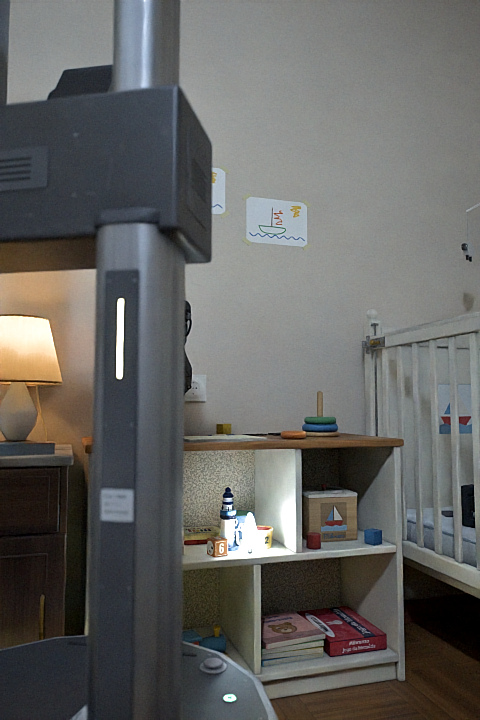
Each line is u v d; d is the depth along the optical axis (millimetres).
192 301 1711
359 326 1874
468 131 2070
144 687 572
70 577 1549
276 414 1763
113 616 577
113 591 579
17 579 1157
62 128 648
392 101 1981
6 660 1003
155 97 627
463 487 1511
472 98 2087
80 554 1561
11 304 1558
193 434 1681
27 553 1167
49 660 1003
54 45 1648
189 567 1304
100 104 641
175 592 643
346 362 1849
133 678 571
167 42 676
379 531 1478
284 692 1364
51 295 1591
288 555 1378
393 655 1441
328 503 1512
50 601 1172
